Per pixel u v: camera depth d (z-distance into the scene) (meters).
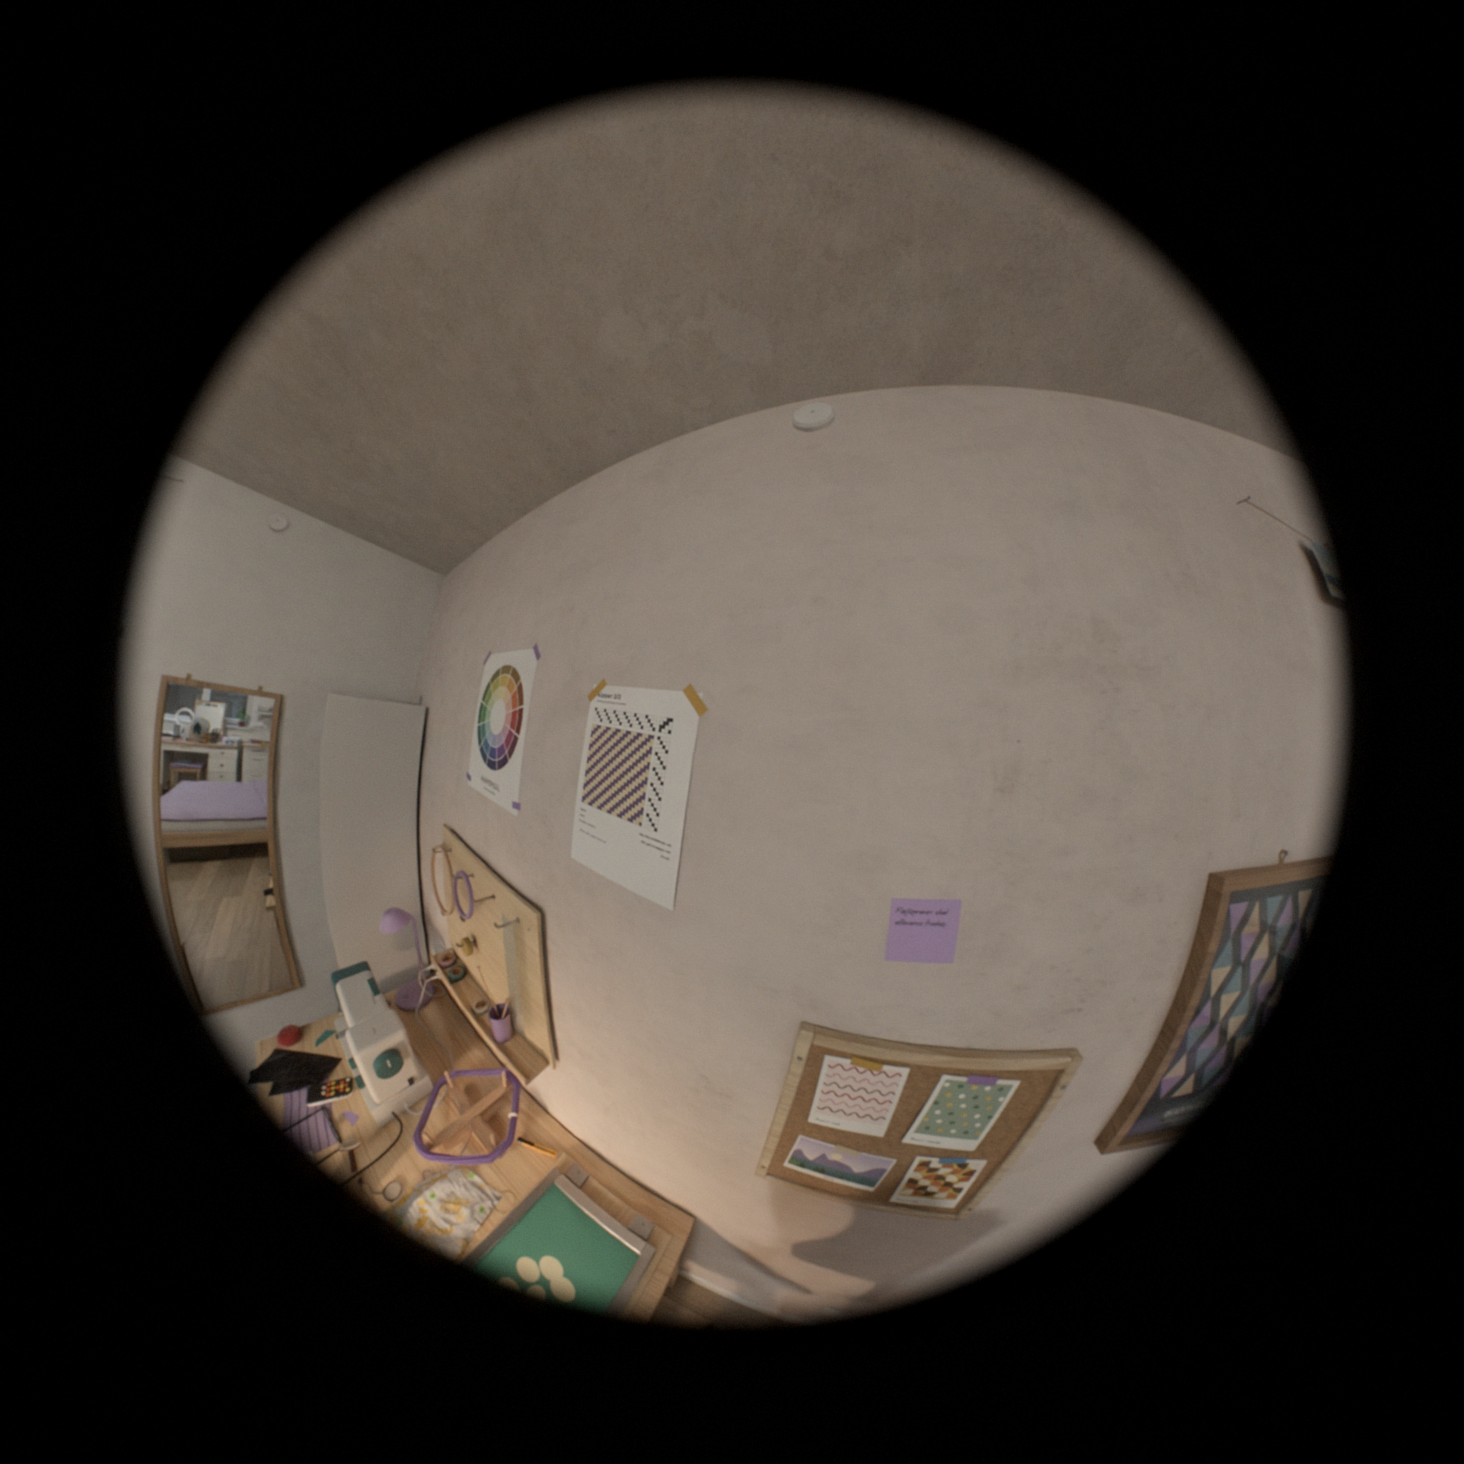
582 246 0.130
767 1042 0.240
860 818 0.258
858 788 0.263
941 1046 0.172
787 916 0.265
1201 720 0.117
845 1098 0.181
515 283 0.152
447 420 0.336
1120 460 0.164
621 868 0.345
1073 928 0.152
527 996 0.372
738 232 0.132
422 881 0.689
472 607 0.719
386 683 0.812
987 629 0.234
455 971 0.452
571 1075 0.333
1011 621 0.225
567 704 0.438
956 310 0.166
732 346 0.286
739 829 0.301
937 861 0.223
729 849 0.301
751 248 0.150
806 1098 0.197
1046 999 0.143
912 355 0.247
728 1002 0.267
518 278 0.147
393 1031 0.254
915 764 0.246
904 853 0.236
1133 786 0.151
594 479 0.552
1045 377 0.191
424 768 0.736
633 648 0.399
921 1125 0.138
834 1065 0.199
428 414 0.307
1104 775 0.167
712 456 0.414
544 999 0.358
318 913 0.448
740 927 0.281
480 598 0.700
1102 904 0.143
